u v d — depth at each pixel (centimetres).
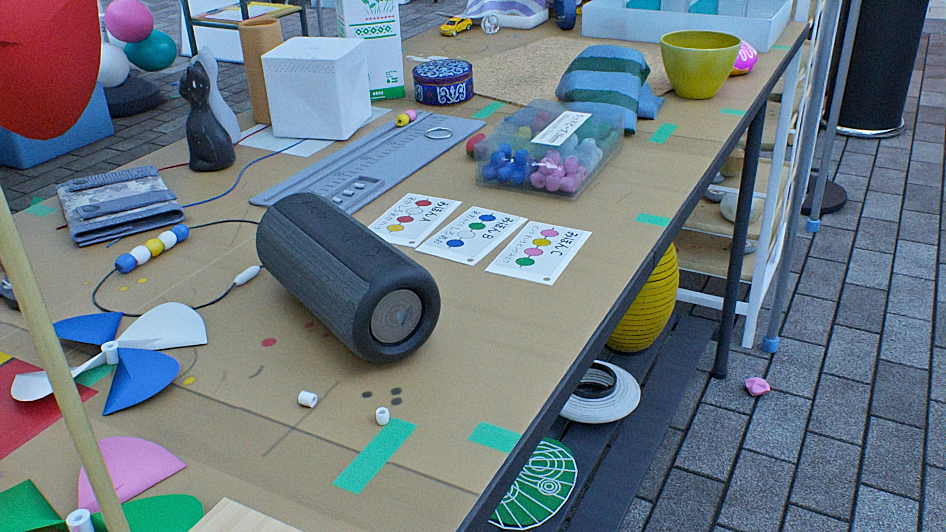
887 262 204.6
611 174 84.0
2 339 60.8
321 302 54.9
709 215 174.6
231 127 94.0
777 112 172.6
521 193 80.6
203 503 45.6
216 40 392.7
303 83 92.3
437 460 48.0
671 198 78.5
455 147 92.2
